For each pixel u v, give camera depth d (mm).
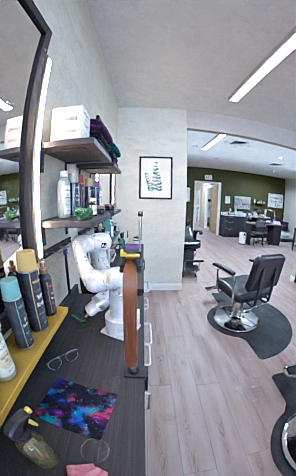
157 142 2555
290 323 1874
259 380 1187
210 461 612
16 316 383
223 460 601
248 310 2227
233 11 619
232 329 1894
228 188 7524
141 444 299
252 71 1269
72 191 811
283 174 6436
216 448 696
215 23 782
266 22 620
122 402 427
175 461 644
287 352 1426
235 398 1066
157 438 816
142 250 2067
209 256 4824
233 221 7308
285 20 525
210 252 5203
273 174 6838
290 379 1093
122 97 2129
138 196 2714
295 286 2854
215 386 1215
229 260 4483
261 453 574
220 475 504
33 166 547
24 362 359
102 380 504
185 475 543
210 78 1568
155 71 1541
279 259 1611
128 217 2775
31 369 356
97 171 1229
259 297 1849
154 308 2460
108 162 926
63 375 502
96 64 1122
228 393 1126
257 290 1664
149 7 696
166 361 1539
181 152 2584
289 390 989
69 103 808
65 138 573
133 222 2790
